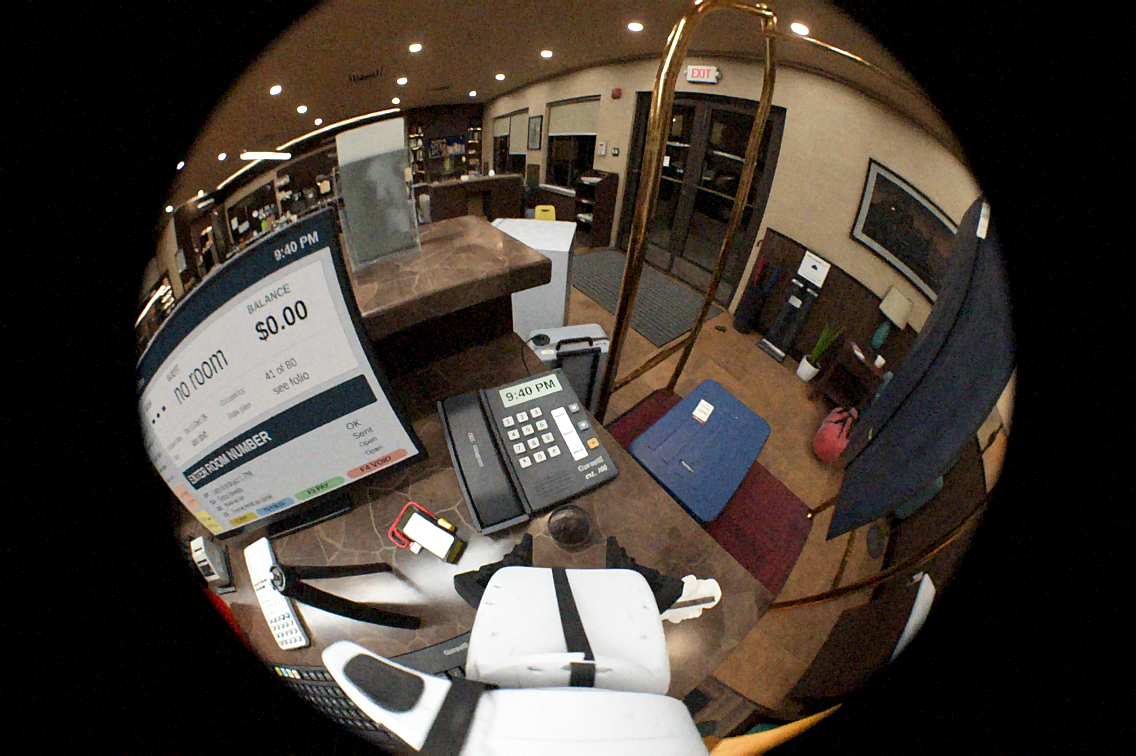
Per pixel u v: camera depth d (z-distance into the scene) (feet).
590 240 11.169
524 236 3.779
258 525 0.429
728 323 7.895
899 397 1.091
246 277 0.307
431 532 0.778
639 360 6.188
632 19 3.131
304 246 0.412
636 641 0.234
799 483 3.841
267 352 0.423
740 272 7.706
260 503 0.448
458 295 0.997
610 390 2.587
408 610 0.565
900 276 3.151
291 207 10.869
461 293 1.001
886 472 0.858
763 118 1.523
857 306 4.607
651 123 1.130
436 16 2.165
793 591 2.257
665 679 0.167
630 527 0.951
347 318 0.577
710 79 4.650
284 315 0.436
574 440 1.135
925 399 0.684
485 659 0.184
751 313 7.026
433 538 0.762
